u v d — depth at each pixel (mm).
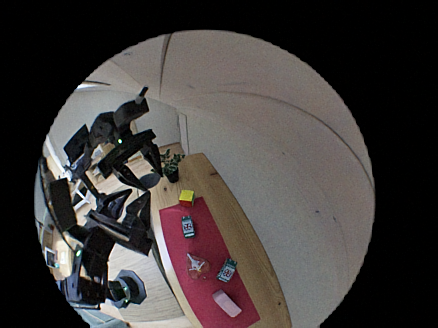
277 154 185
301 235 189
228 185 581
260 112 85
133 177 148
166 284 316
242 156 372
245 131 246
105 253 71
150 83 134
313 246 140
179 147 1844
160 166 204
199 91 127
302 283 143
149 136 170
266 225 353
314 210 137
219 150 533
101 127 83
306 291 107
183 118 1000
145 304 228
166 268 334
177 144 1931
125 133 110
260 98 56
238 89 62
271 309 186
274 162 230
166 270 329
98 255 57
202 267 304
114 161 116
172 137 1787
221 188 574
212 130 509
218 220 466
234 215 481
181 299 258
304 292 114
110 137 109
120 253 361
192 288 292
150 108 1064
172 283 298
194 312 221
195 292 282
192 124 787
